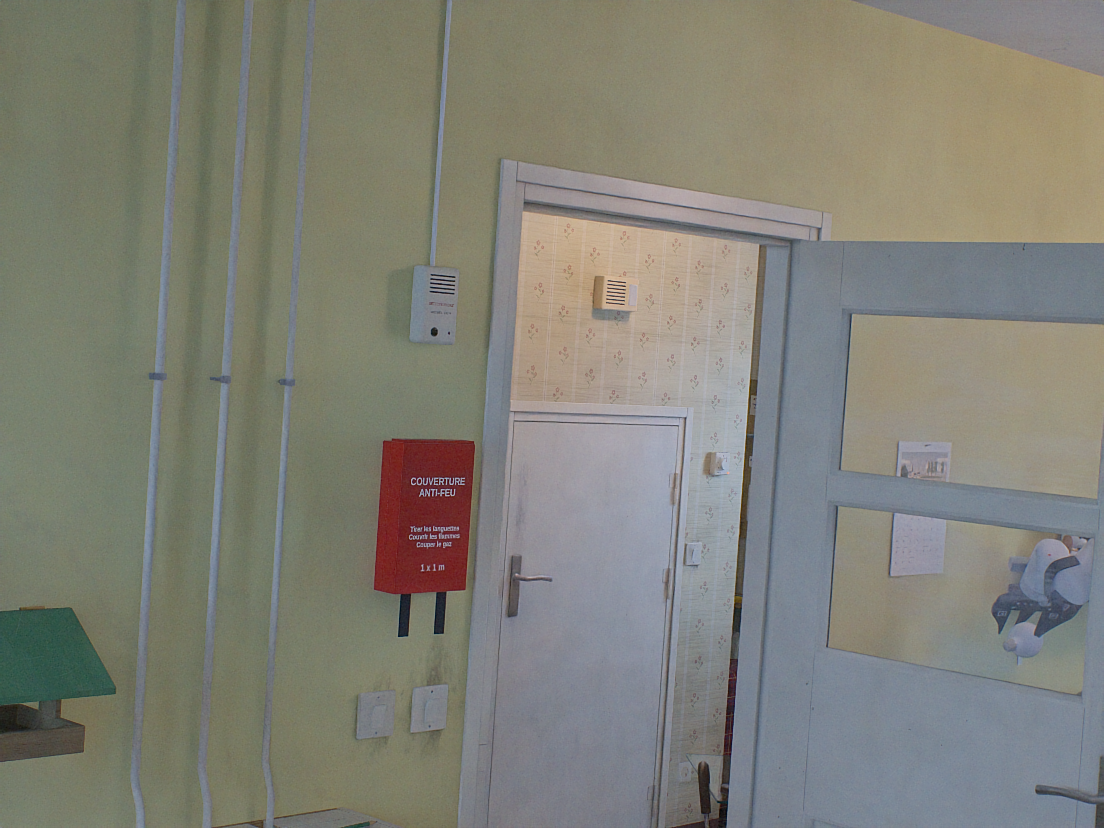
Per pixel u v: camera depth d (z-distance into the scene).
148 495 2.824
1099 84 4.749
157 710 2.892
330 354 3.080
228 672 2.981
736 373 6.817
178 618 2.907
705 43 3.679
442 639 3.299
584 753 6.391
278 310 3.000
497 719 6.088
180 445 2.887
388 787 3.235
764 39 3.805
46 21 2.677
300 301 3.029
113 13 2.752
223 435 2.906
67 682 2.484
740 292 6.801
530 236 6.038
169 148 2.807
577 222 6.185
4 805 2.718
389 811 3.241
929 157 4.245
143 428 2.838
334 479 3.104
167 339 2.857
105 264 2.772
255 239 2.959
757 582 4.015
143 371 2.831
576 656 6.329
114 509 2.813
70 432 2.751
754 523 4.024
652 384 6.501
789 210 3.889
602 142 3.495
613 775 6.503
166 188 2.810
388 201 3.143
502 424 3.365
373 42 3.097
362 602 3.165
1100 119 4.765
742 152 3.782
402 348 3.188
